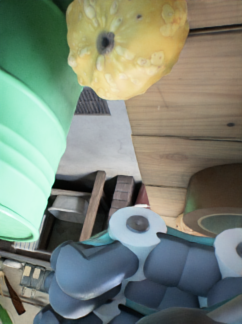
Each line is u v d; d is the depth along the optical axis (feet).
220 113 0.800
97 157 7.254
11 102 2.358
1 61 2.357
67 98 2.900
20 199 2.418
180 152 1.023
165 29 0.417
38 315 0.202
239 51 0.620
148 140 1.009
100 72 0.470
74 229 9.652
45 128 2.618
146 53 0.427
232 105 0.762
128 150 6.559
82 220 9.059
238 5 0.538
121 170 7.567
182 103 0.804
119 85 0.479
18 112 2.391
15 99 2.381
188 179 1.183
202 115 0.826
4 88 2.338
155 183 1.297
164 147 1.022
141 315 0.204
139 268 0.165
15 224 2.731
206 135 0.901
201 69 0.687
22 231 2.969
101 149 6.842
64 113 2.888
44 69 2.584
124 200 7.527
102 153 7.002
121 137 6.160
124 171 7.573
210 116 0.821
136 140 1.029
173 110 0.839
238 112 0.779
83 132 6.381
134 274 0.165
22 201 2.439
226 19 0.567
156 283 0.183
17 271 9.825
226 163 1.009
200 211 1.046
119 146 6.507
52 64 2.652
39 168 2.588
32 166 2.502
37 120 2.530
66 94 2.867
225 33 0.593
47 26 2.623
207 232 1.226
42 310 0.204
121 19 0.414
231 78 0.687
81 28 0.458
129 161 7.003
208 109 0.799
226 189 0.978
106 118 5.698
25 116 2.434
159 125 0.918
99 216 9.504
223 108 0.780
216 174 1.023
